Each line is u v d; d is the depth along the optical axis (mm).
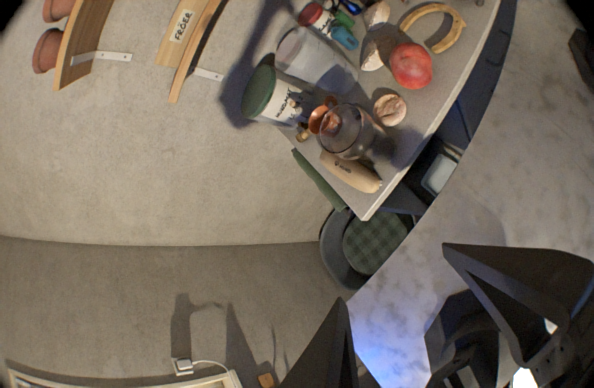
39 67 125
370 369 352
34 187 362
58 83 178
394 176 375
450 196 280
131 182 633
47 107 270
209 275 940
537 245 157
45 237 488
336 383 55
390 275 355
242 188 921
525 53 125
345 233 1439
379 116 386
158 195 732
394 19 339
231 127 700
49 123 305
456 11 204
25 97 176
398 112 352
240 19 441
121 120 477
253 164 860
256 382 639
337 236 1488
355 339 394
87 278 562
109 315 530
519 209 187
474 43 211
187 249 984
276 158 892
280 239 1348
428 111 315
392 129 377
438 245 291
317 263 1393
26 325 209
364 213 425
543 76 111
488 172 228
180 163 696
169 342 604
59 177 430
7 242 289
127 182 623
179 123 595
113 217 673
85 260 604
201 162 738
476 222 244
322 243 1420
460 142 657
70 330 370
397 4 322
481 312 201
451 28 228
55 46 127
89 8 128
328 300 1174
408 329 310
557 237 128
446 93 282
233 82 586
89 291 534
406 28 316
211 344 688
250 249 1208
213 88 570
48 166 376
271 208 1103
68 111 337
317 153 539
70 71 204
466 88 308
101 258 667
